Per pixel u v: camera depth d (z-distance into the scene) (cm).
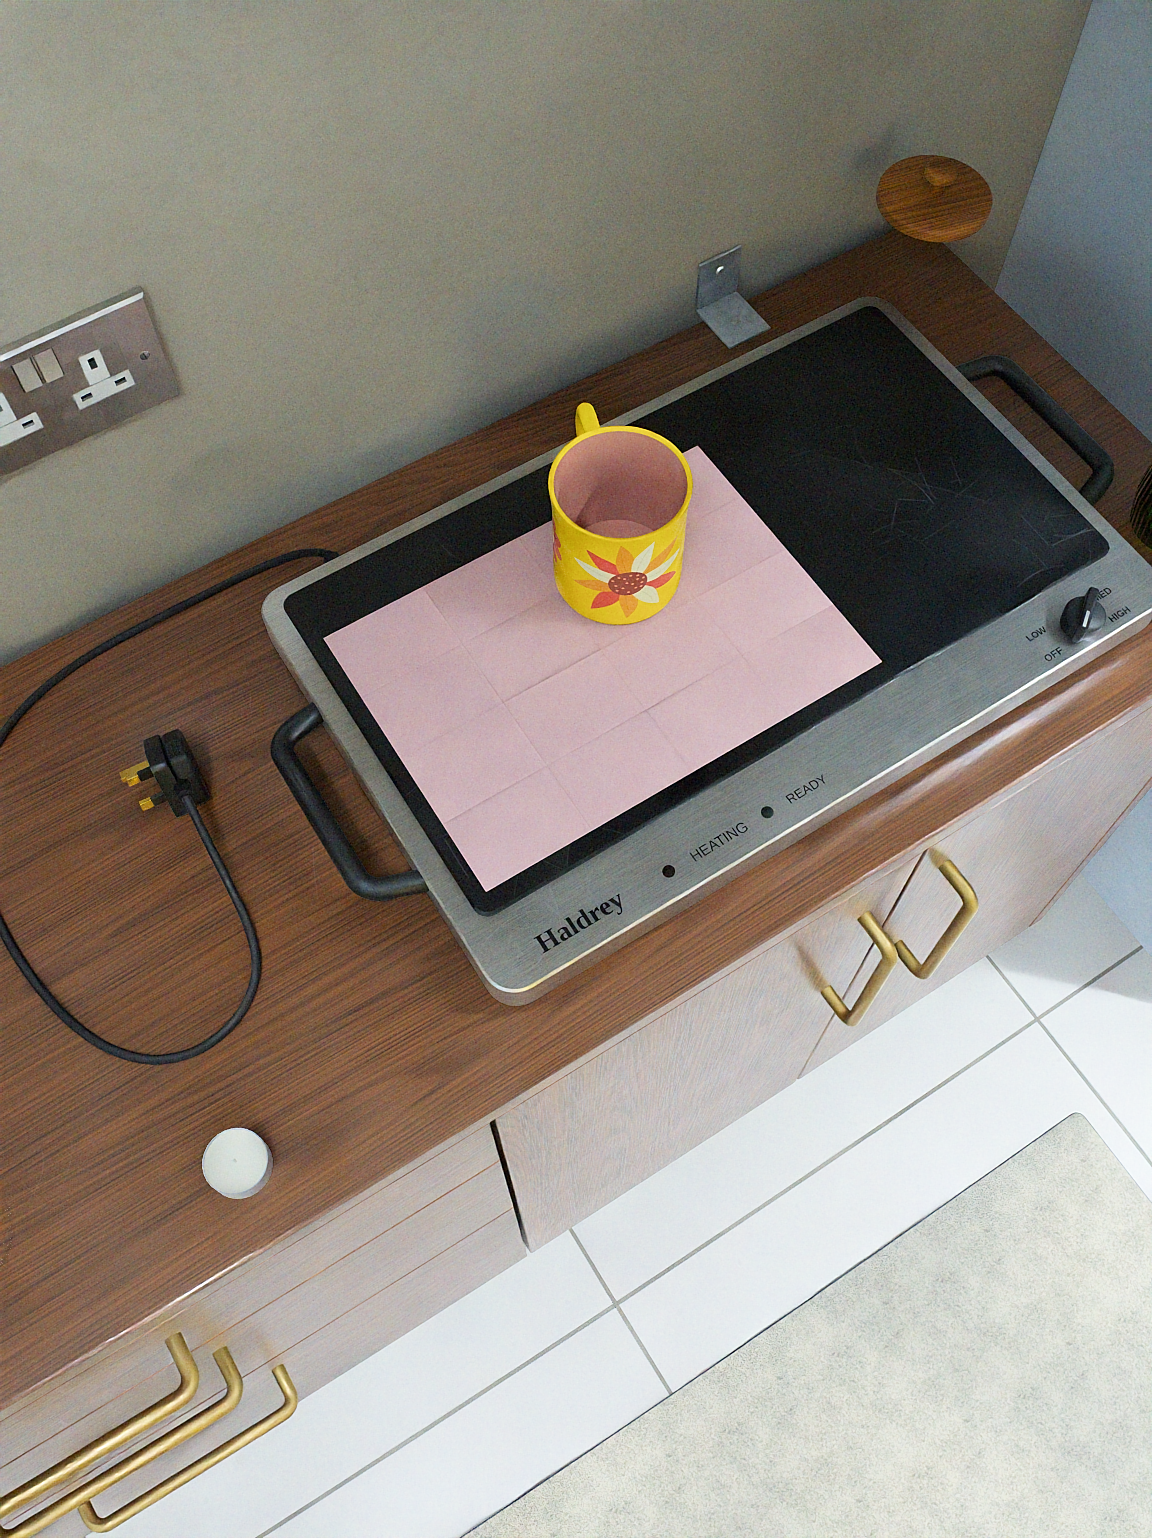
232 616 97.7
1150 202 111.5
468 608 91.8
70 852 89.7
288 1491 143.4
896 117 104.9
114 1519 106.3
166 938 86.9
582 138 89.2
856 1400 146.2
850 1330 149.4
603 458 87.7
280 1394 124.1
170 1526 142.0
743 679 89.1
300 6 70.9
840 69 97.2
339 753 92.7
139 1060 82.9
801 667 89.5
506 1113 84.8
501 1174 99.0
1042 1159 157.3
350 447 100.6
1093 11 106.7
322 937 86.8
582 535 82.6
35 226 72.5
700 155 96.5
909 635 90.5
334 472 101.8
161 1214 79.3
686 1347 149.4
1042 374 106.8
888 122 104.8
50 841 90.0
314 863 89.1
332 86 75.8
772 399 99.6
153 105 70.8
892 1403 146.0
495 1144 90.4
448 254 90.8
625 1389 147.6
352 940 86.7
